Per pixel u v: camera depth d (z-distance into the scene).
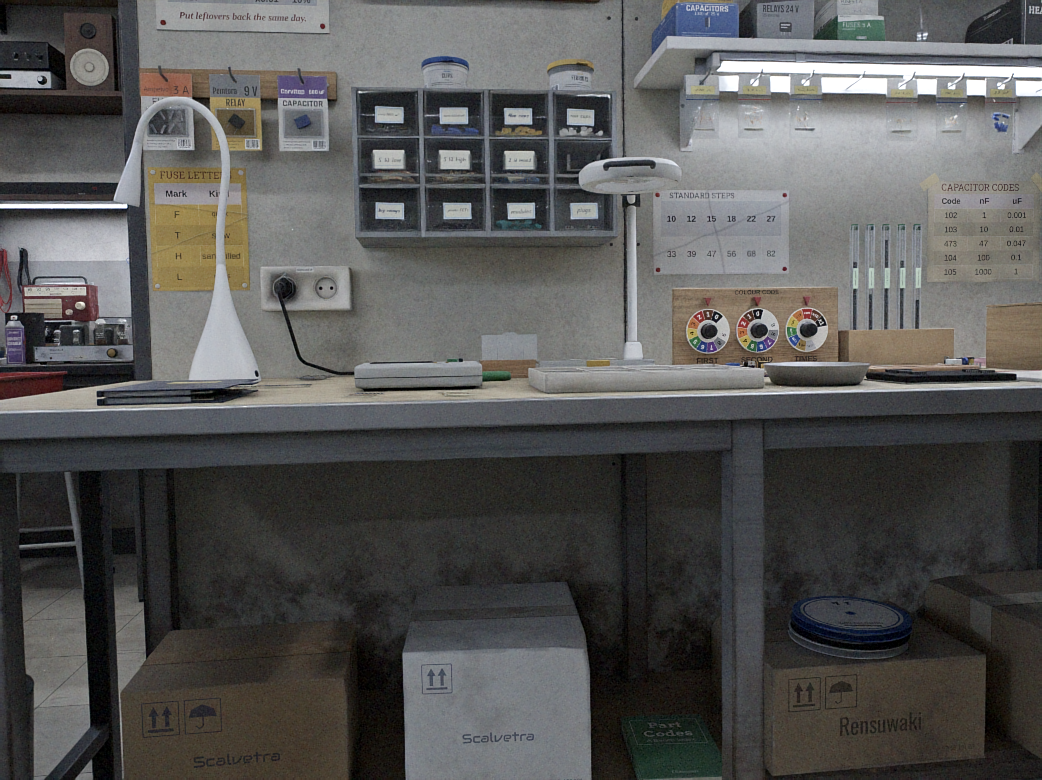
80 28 3.035
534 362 1.343
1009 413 1.000
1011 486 1.673
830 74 1.477
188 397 0.911
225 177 1.334
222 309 1.334
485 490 1.557
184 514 1.500
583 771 1.144
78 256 3.298
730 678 0.983
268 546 1.519
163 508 1.424
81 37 3.040
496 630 1.200
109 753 1.538
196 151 1.469
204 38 1.460
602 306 1.563
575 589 1.587
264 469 1.511
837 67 1.371
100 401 0.896
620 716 1.396
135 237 1.462
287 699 1.133
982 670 1.233
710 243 1.577
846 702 1.209
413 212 1.509
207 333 1.326
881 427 0.983
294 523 1.522
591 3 1.530
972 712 1.235
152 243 1.468
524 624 1.224
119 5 1.439
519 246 1.526
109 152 3.289
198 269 1.479
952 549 1.667
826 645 1.243
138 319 1.470
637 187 1.172
